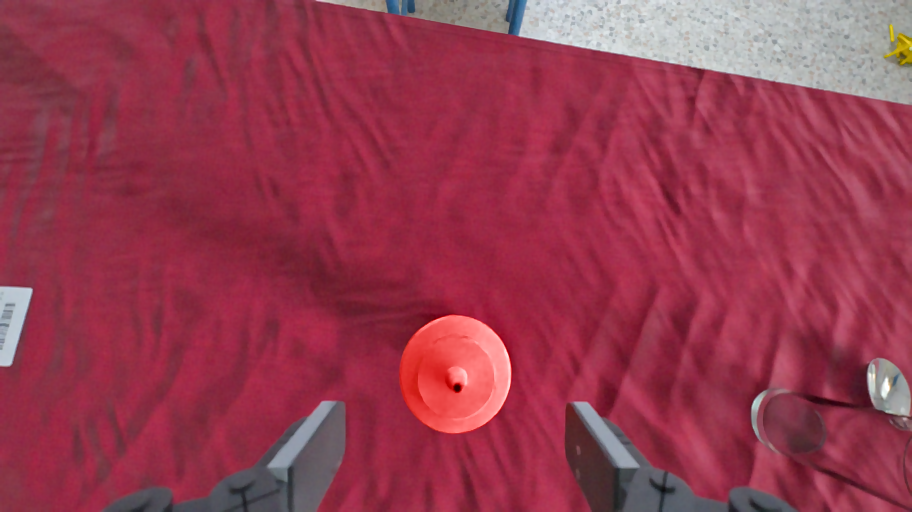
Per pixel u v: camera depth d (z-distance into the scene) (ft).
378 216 1.100
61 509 0.915
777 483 1.001
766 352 1.070
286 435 0.336
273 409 0.982
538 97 1.204
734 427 1.025
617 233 1.123
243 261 1.056
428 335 0.535
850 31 4.254
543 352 1.043
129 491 0.930
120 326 1.007
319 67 1.190
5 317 0.997
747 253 1.128
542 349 1.044
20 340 0.989
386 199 1.112
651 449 1.004
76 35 1.175
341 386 1.001
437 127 1.166
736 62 4.101
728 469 1.002
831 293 1.115
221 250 1.060
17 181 1.074
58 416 0.956
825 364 1.071
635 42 4.095
